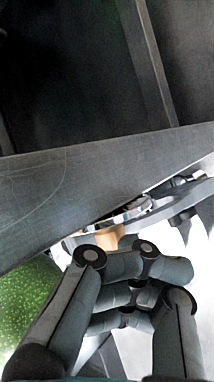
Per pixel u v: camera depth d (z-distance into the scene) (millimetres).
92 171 136
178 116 499
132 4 397
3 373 58
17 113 827
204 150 303
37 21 659
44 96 724
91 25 563
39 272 147
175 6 447
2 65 804
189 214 330
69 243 242
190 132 274
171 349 88
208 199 509
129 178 164
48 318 70
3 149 770
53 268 158
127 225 247
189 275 105
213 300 569
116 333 833
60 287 82
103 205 139
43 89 718
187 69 464
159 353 90
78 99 648
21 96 789
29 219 101
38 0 637
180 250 404
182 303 106
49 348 62
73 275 86
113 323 119
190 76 464
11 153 789
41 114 754
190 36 446
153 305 114
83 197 127
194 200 273
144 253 105
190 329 96
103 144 148
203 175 390
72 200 121
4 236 92
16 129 856
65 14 598
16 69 767
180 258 109
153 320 113
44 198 109
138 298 115
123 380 61
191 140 272
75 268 89
